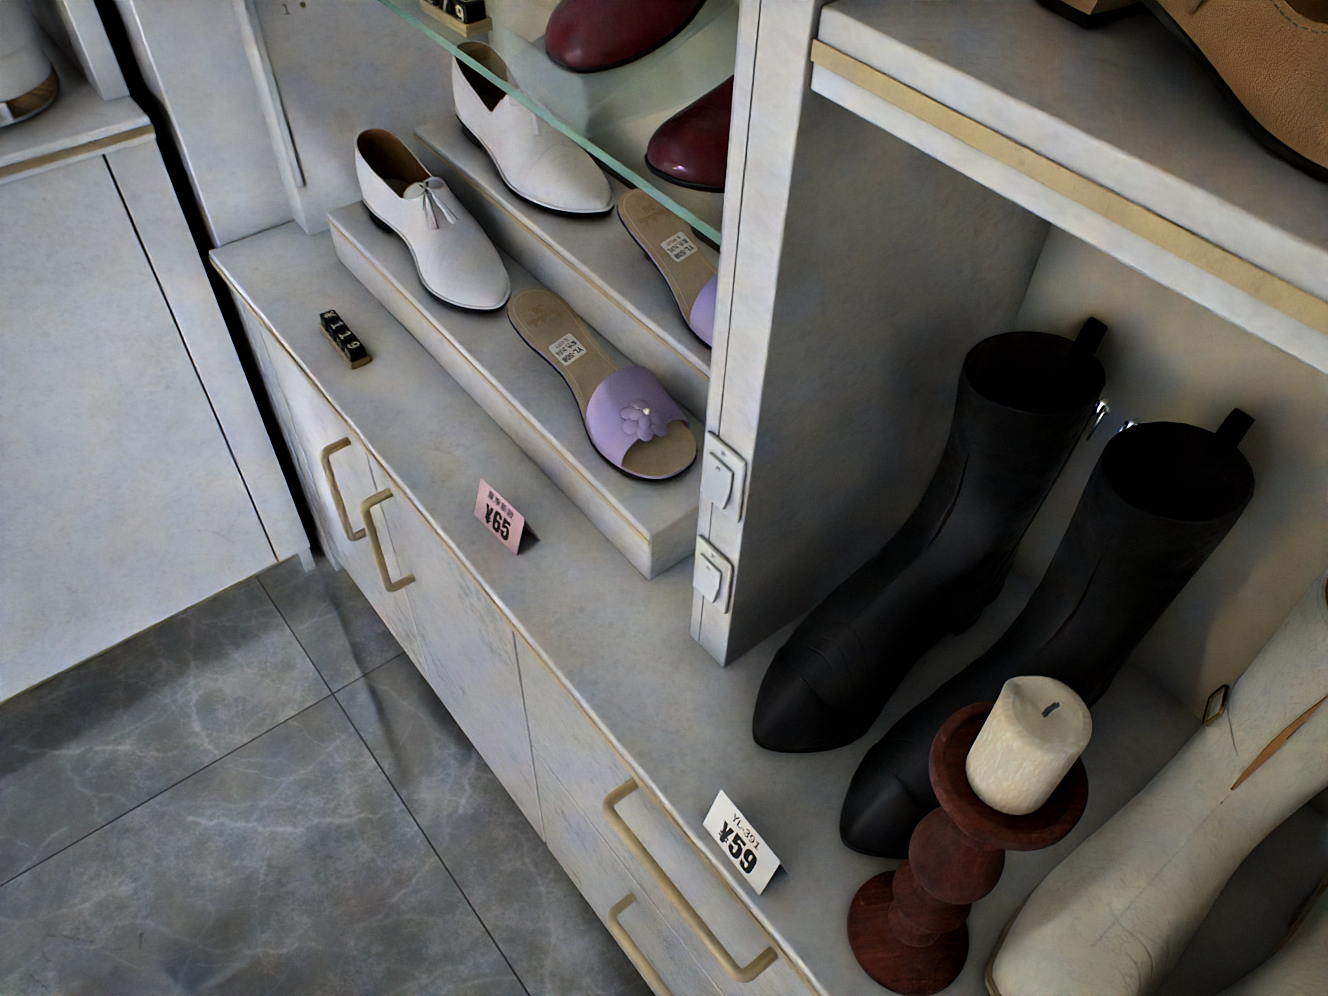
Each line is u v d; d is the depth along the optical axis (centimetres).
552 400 86.4
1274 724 53.3
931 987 60.3
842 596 69.6
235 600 151.2
